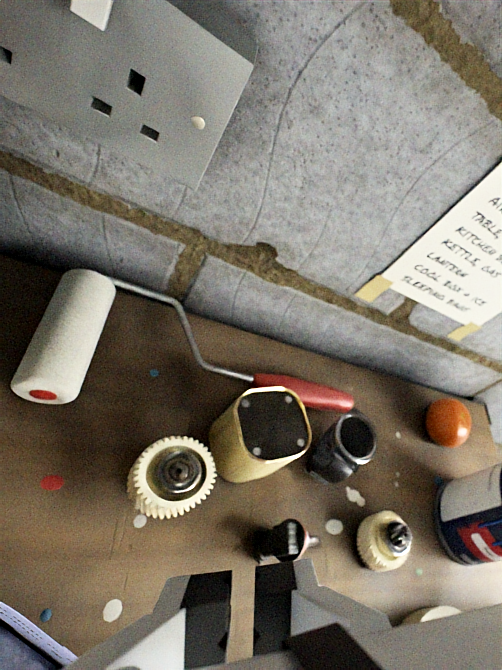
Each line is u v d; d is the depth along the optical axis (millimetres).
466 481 443
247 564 295
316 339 445
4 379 253
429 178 289
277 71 220
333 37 210
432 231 329
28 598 212
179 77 186
